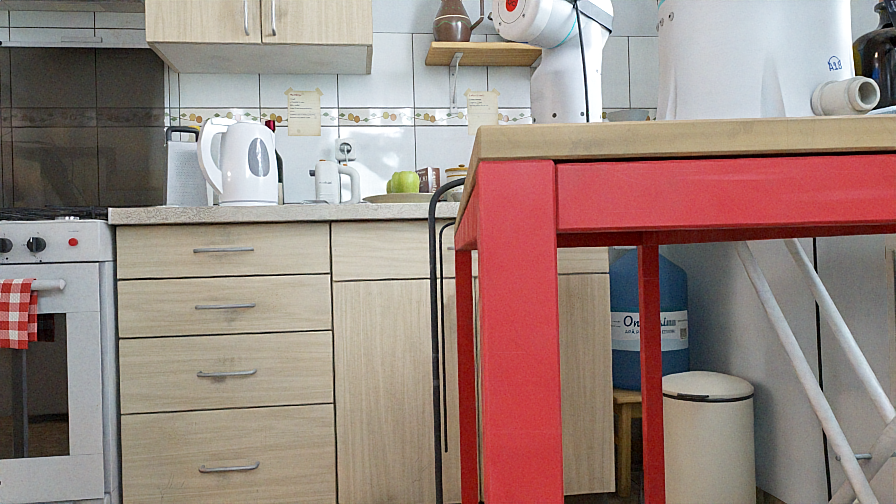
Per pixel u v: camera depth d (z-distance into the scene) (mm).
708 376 1826
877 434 1449
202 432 1661
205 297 1664
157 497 1647
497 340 305
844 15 446
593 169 307
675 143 305
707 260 2131
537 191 306
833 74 435
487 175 306
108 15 2173
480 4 2168
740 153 307
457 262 1394
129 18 2181
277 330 1685
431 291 555
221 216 1631
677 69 473
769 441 1833
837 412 1569
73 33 2159
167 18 1889
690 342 2254
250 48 1961
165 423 1650
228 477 1668
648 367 1391
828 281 1587
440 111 2304
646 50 2399
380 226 1719
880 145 305
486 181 306
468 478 1392
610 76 2382
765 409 1847
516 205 306
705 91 451
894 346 1278
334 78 2261
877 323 1441
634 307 2071
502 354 305
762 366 1855
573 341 1780
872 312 1454
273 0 1890
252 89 2228
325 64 2143
